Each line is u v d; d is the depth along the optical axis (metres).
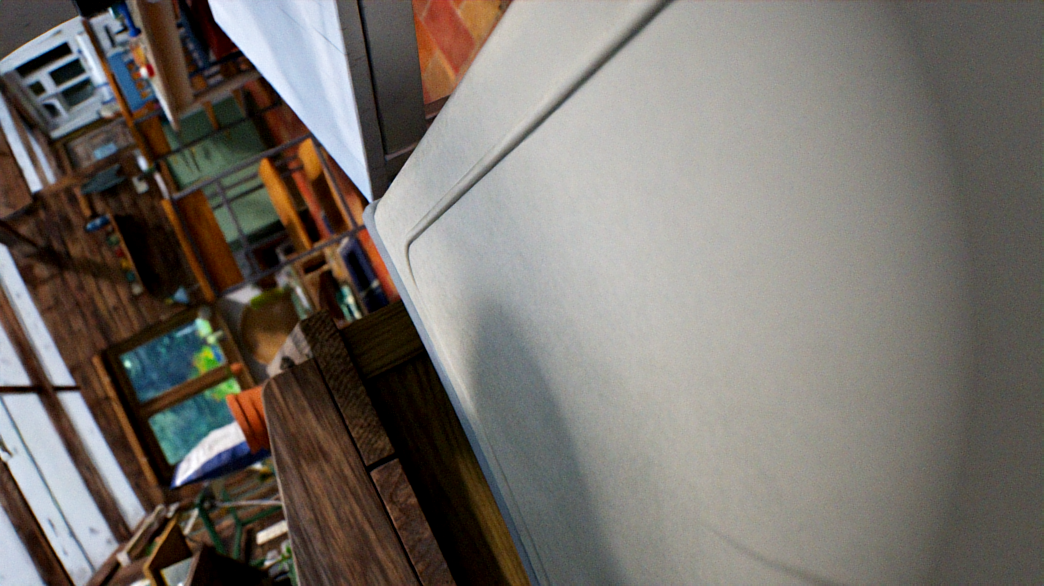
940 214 0.074
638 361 0.177
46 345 5.358
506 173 0.207
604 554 0.257
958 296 0.076
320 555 0.493
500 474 0.358
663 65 0.116
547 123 0.170
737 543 0.155
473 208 0.245
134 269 5.446
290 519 0.495
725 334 0.133
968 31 0.064
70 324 5.604
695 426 0.159
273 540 2.696
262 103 5.023
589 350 0.204
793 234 0.102
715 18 0.097
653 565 0.214
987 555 0.086
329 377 0.503
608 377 0.199
